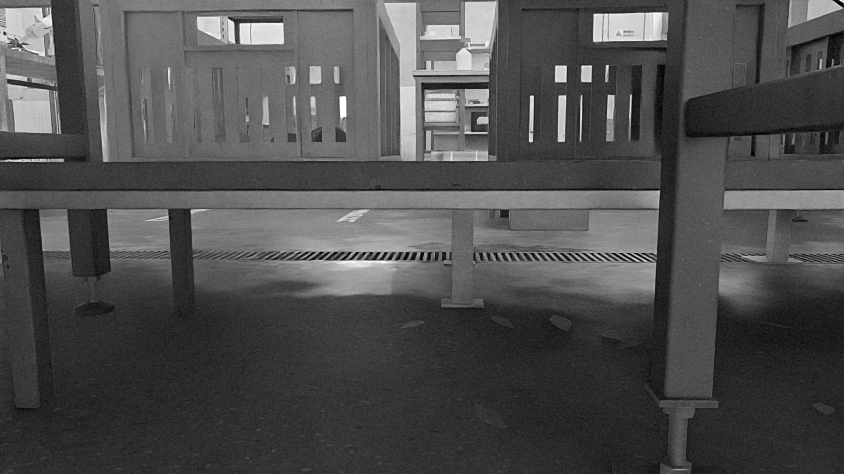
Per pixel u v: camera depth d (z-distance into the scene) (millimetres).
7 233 691
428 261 1672
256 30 12805
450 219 2693
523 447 620
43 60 4014
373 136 686
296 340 974
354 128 693
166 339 981
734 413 698
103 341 972
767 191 633
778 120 350
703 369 516
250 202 659
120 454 608
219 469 579
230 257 1750
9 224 690
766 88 363
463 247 1164
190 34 685
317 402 733
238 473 572
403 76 12794
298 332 1017
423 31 6587
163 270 1554
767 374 820
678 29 490
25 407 719
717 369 839
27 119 7467
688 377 517
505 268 1565
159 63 690
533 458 598
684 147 492
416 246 1932
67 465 587
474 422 677
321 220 2670
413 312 1141
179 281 1121
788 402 728
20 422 681
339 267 1586
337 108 1065
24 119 7468
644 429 659
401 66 12769
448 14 6678
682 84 487
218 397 749
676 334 513
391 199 651
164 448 620
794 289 1319
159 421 683
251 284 1386
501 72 682
